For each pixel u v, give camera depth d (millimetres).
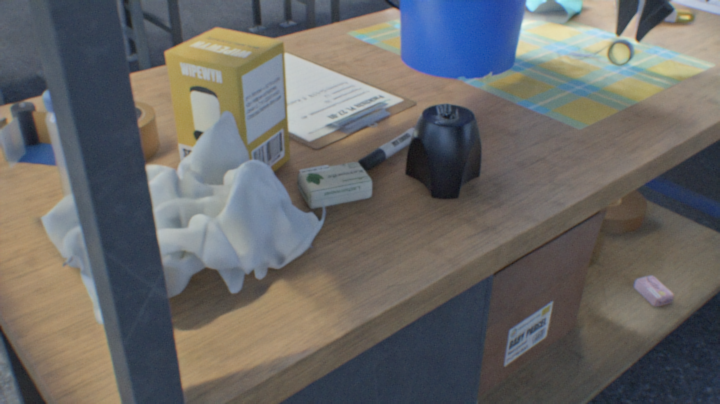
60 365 651
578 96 1183
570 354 1646
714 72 1283
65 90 417
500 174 960
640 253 1986
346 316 711
